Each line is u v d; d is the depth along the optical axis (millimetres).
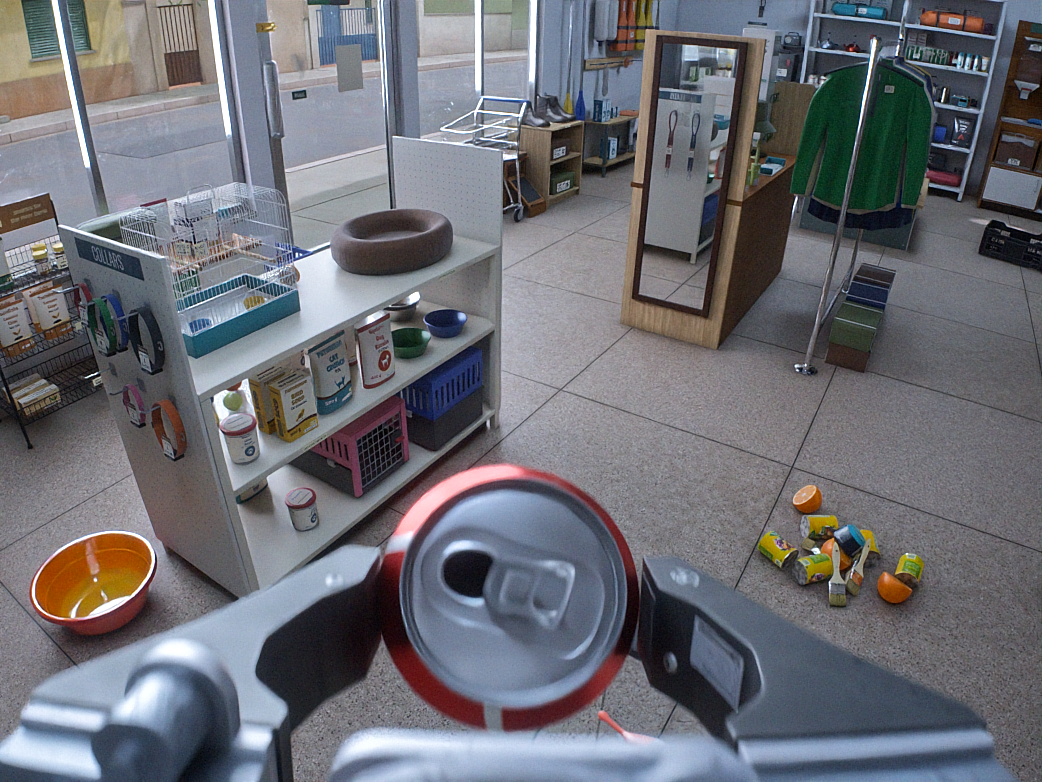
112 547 1932
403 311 2422
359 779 74
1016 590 1902
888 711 98
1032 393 2954
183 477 1668
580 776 65
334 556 165
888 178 2851
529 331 3427
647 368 3108
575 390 2932
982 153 6245
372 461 2313
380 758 73
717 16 7139
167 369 1459
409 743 75
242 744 90
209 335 1606
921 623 1815
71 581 1868
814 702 102
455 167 2275
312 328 1740
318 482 2229
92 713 94
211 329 1606
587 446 2576
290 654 131
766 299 3839
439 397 2295
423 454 2371
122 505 2237
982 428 2692
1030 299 4004
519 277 4063
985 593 1900
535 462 2487
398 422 2269
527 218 5120
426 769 66
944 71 6123
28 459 2446
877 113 2717
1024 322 3678
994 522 2178
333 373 1884
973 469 2444
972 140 6210
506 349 3255
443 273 2085
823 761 89
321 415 1918
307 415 1823
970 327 3586
